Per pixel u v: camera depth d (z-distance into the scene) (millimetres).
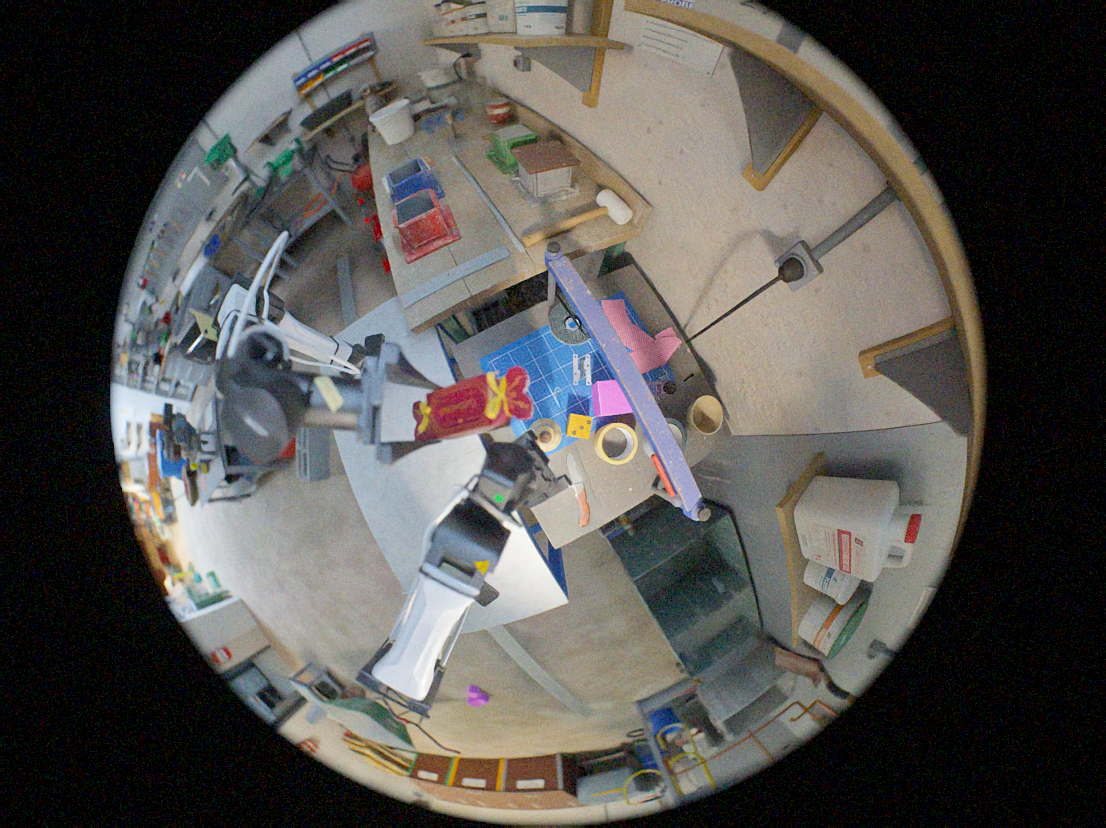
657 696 954
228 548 989
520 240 598
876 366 177
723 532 896
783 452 493
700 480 1031
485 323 1219
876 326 173
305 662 806
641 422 424
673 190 459
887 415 179
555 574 581
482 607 517
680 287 646
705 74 161
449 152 680
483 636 1123
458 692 981
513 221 610
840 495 239
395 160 684
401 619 217
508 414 291
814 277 248
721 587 813
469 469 583
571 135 613
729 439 722
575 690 1023
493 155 656
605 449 614
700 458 612
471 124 726
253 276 1328
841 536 196
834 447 323
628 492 597
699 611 786
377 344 621
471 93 771
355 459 576
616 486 599
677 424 582
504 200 625
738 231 375
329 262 1544
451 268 582
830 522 228
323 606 1060
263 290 231
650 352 646
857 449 258
